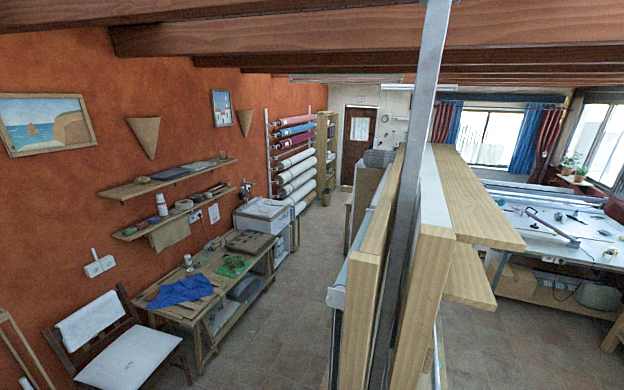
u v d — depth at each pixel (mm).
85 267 1782
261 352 2398
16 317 1497
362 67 2564
